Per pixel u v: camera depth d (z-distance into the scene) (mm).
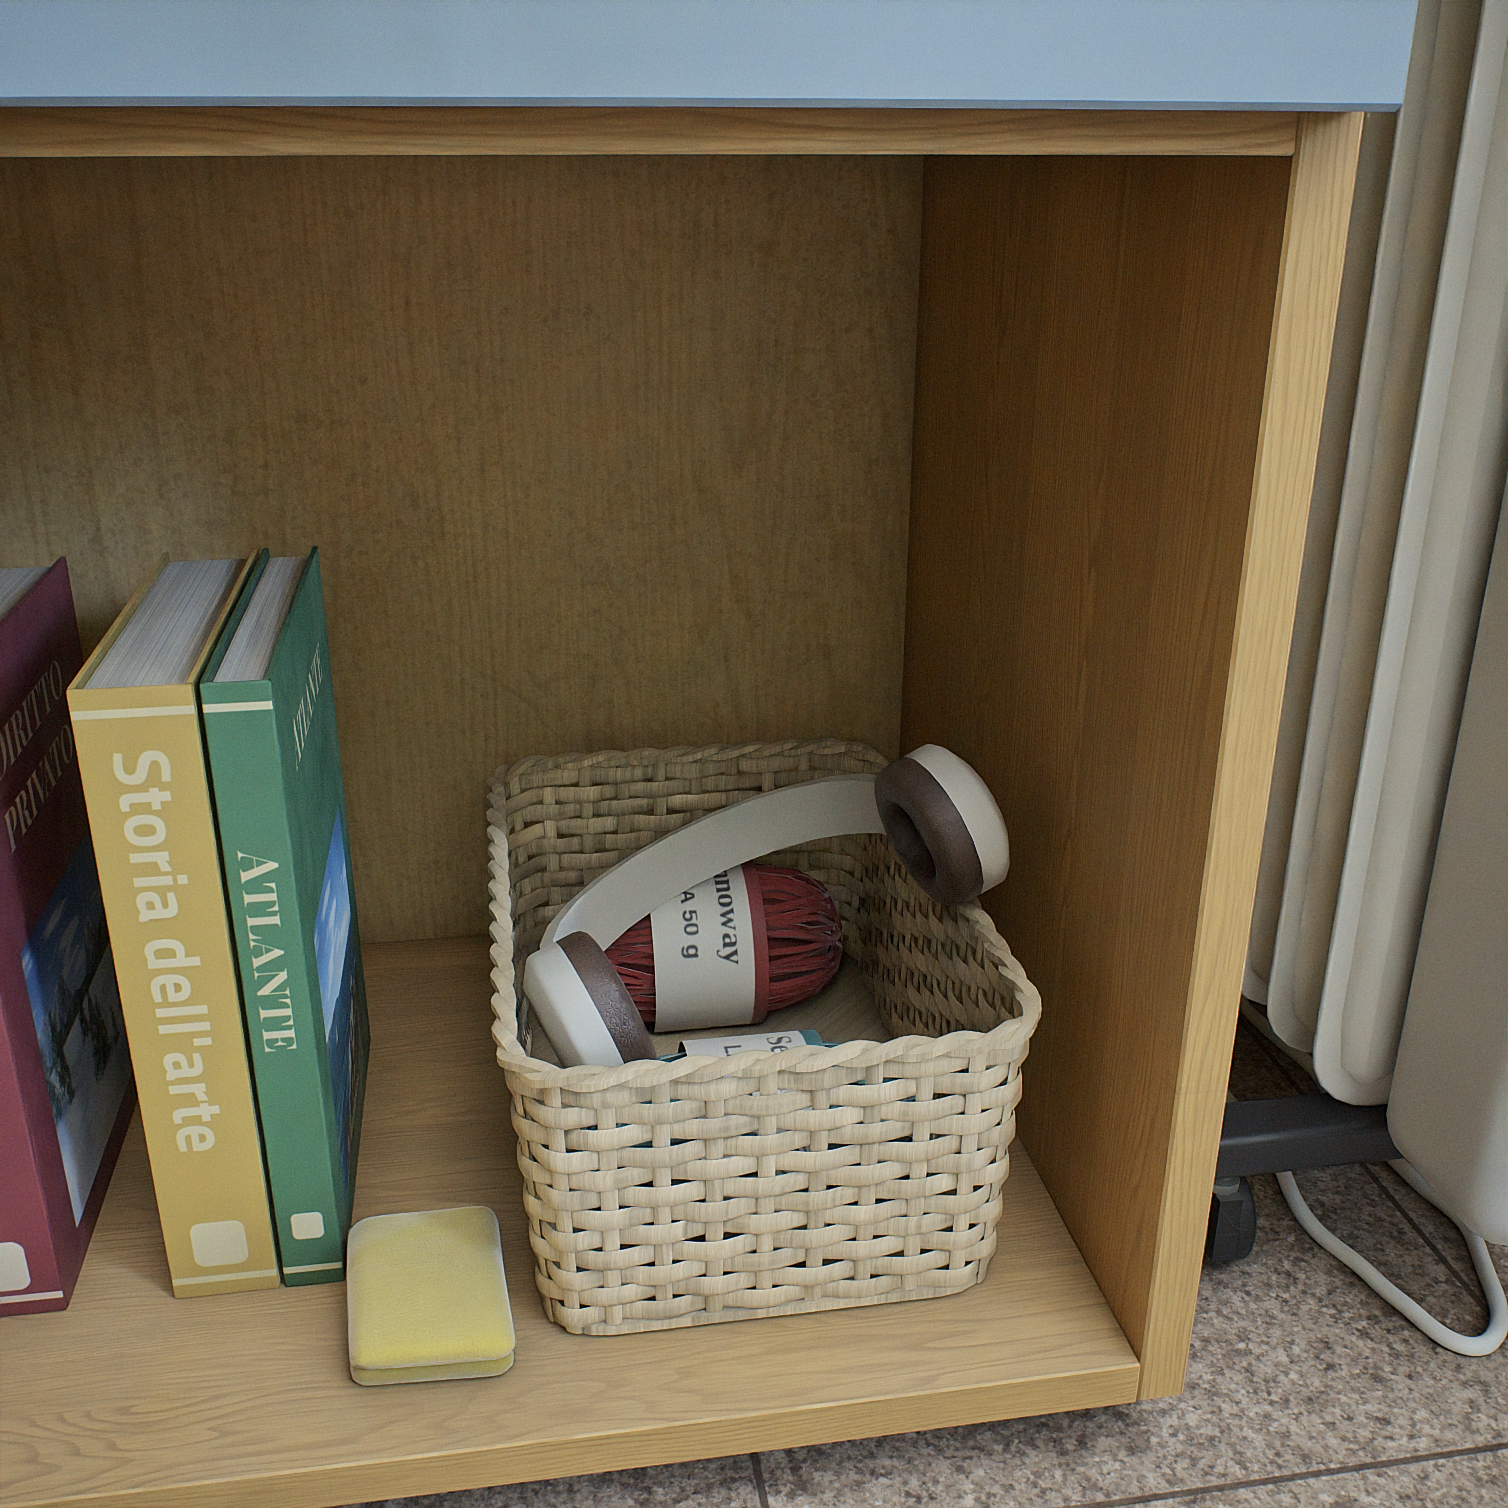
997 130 381
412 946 824
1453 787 550
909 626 801
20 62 323
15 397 696
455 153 363
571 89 342
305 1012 540
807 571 790
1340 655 603
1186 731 481
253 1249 574
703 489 765
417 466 738
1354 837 588
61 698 614
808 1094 527
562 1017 545
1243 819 469
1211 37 361
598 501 758
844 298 741
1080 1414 589
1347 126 395
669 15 340
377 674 773
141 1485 498
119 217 676
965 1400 541
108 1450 511
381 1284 552
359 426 726
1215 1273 662
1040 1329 564
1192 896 484
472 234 703
